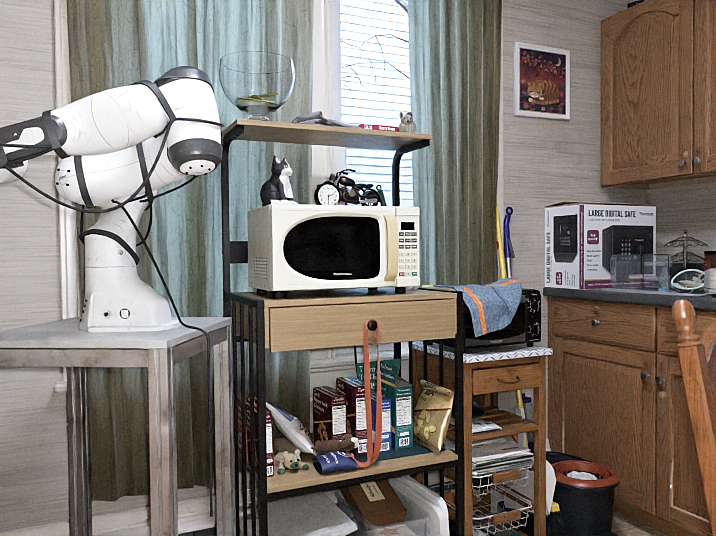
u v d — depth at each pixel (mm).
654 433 2208
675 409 2135
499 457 2026
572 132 2739
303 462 1804
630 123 2631
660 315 2177
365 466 1728
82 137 1111
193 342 1330
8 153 1089
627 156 2649
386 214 1770
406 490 2029
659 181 2804
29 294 1865
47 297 1885
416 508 1982
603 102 2762
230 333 1590
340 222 1727
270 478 1679
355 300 1704
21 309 1857
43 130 1083
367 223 1759
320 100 2223
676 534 2256
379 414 1731
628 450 2315
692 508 2079
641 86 2576
